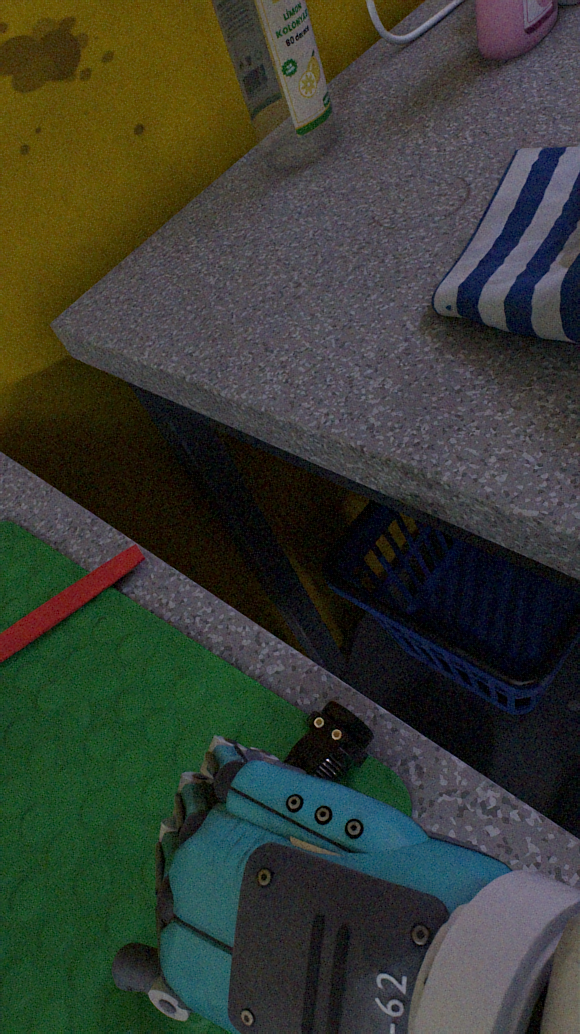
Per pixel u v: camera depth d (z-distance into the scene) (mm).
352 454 345
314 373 381
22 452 562
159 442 668
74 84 479
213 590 821
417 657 962
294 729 268
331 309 411
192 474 643
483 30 528
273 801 133
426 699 939
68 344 518
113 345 465
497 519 301
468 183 447
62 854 267
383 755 253
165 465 685
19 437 555
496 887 106
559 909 99
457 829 231
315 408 363
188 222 540
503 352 344
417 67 580
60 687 316
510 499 291
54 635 336
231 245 496
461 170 459
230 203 537
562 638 686
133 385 556
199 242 514
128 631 323
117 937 242
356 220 463
